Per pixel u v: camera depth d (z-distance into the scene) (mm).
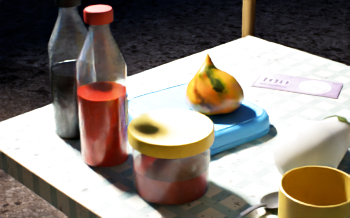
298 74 1100
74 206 754
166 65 1142
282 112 962
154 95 960
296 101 998
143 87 1053
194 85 887
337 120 813
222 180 788
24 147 868
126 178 794
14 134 904
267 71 1113
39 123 935
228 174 801
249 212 706
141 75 1100
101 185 779
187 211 727
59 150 860
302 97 1012
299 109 971
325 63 1148
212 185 778
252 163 825
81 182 786
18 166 834
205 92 875
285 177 609
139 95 958
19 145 873
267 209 728
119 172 808
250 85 1057
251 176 795
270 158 836
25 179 829
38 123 935
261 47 1226
